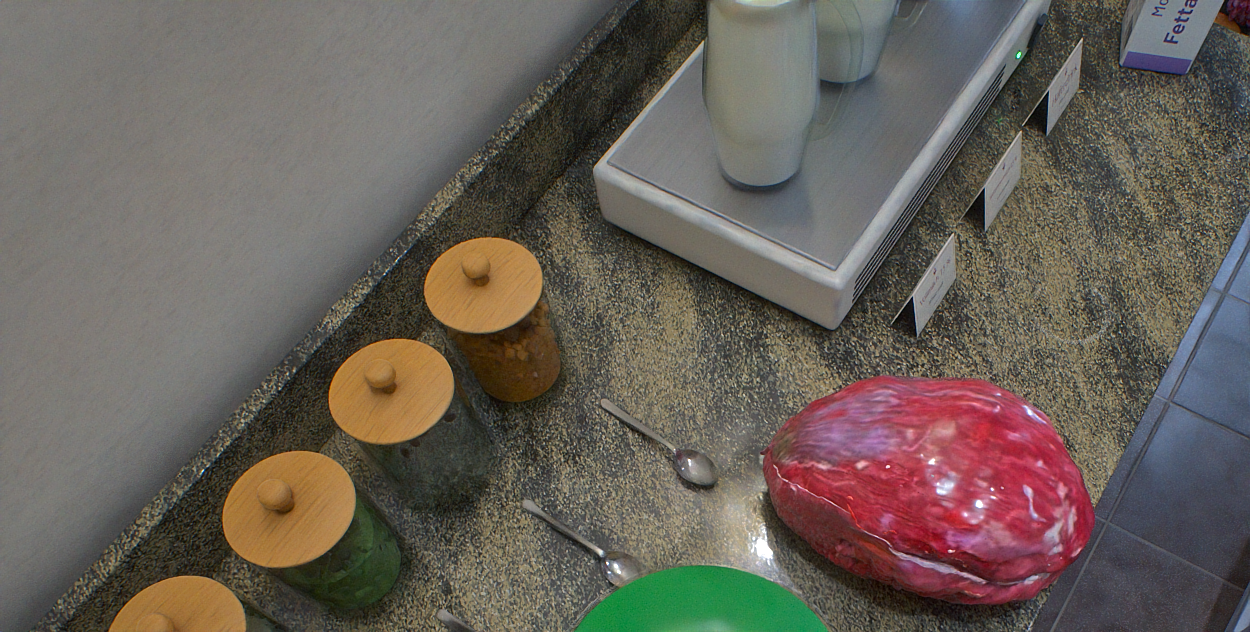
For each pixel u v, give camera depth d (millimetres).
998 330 799
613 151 776
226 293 644
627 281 815
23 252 513
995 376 782
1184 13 848
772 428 763
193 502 663
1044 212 845
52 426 580
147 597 586
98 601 632
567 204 846
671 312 804
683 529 730
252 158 609
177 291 609
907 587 652
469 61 736
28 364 547
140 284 584
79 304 556
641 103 890
